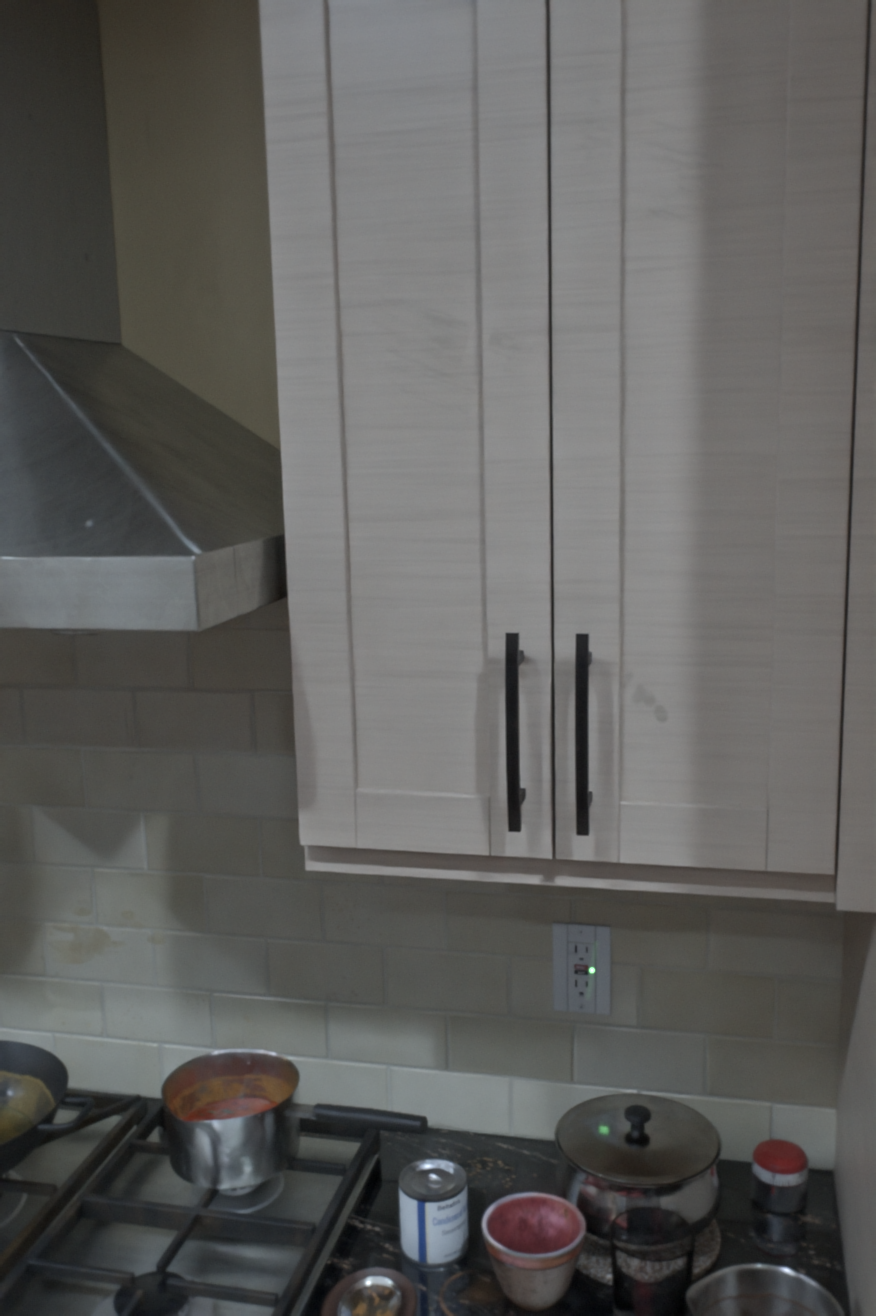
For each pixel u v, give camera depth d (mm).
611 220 1028
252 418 1475
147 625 1006
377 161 1071
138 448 1159
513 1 1013
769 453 1043
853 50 963
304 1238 1329
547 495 1084
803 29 968
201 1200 1377
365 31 1052
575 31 1006
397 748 1171
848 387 1011
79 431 1117
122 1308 1239
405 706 1161
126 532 1019
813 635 1055
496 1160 1524
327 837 1195
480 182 1046
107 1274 1262
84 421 1138
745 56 989
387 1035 1587
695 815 1109
